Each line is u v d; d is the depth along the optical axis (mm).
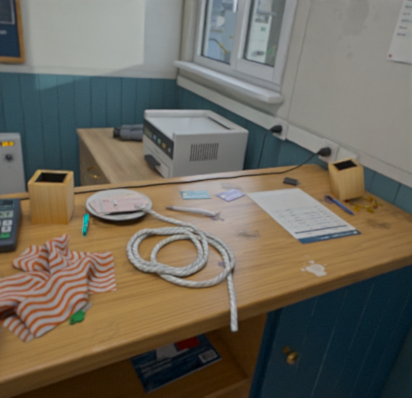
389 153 1221
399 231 1059
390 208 1198
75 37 2180
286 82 1621
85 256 722
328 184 1325
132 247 833
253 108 1832
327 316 907
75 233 856
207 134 1640
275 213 1065
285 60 1650
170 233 892
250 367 901
